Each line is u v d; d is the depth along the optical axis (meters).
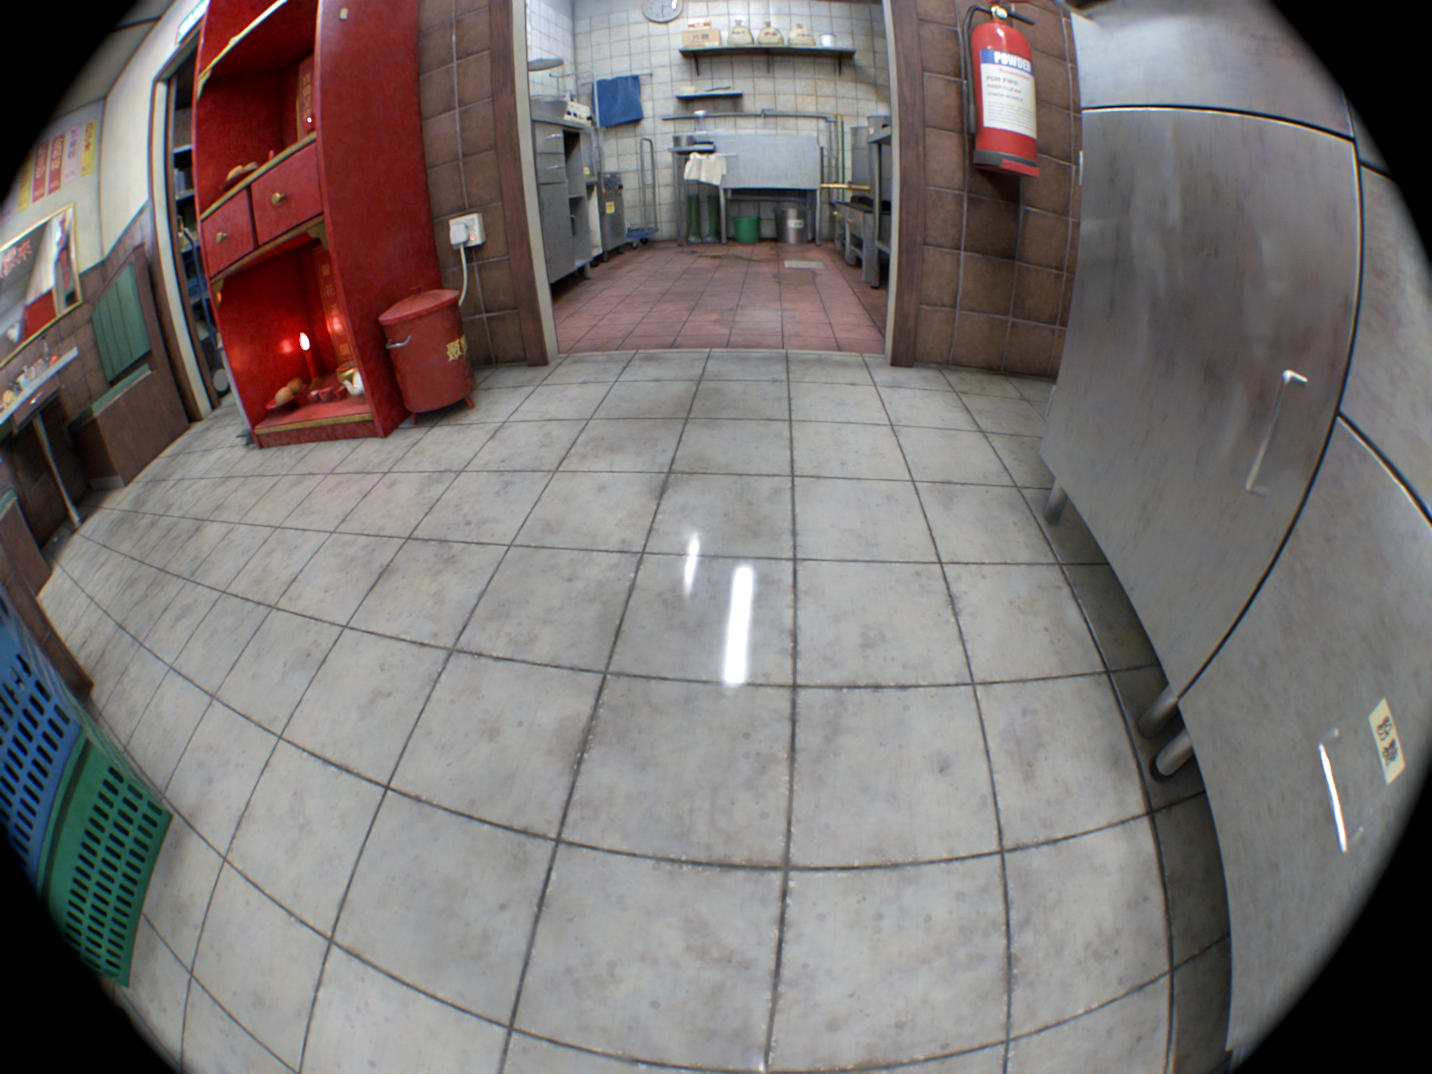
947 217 0.976
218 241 0.707
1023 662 0.504
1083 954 0.219
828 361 1.253
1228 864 0.157
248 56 0.458
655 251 3.105
